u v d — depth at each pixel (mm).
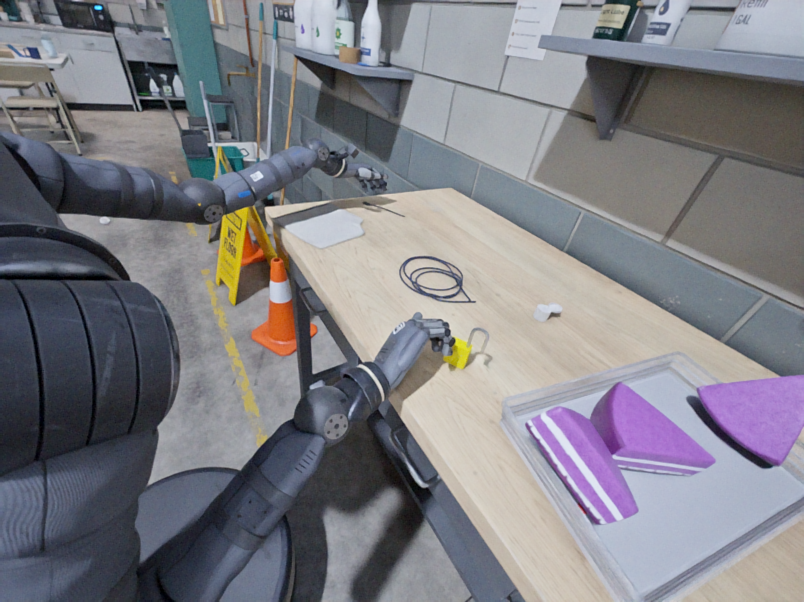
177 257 2258
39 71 3024
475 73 1082
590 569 363
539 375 577
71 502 190
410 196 1164
